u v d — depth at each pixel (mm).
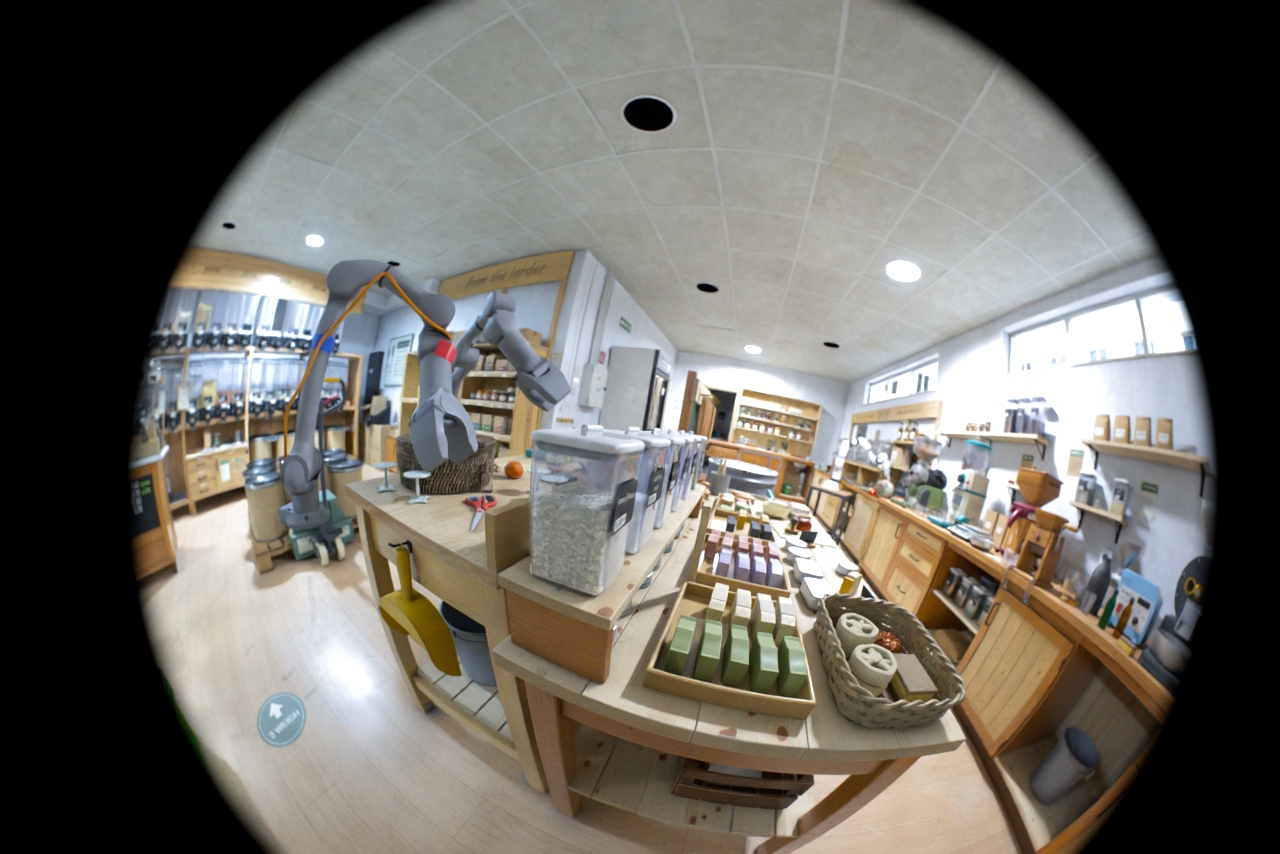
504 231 1918
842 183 986
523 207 1588
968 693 847
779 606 505
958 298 1496
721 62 367
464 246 2055
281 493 915
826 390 5985
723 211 1604
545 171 1187
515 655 356
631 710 315
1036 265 590
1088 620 319
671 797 493
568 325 2581
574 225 1938
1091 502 569
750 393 6373
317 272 1357
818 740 279
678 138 931
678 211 1687
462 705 646
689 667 400
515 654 358
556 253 2401
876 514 2643
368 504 465
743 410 6328
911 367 3254
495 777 587
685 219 1785
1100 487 512
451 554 401
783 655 396
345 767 297
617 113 738
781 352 4999
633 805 458
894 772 281
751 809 461
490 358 2454
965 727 773
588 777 512
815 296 2599
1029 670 532
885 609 537
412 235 1573
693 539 942
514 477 866
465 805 442
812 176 1020
